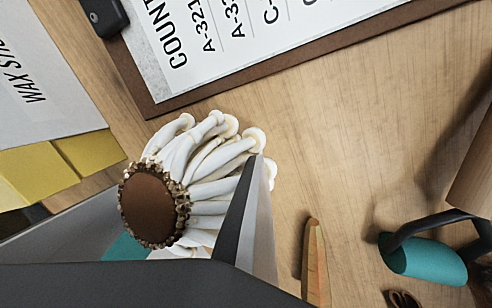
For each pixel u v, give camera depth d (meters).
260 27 0.089
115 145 0.156
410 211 0.118
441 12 0.074
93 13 0.099
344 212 0.132
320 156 0.117
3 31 0.105
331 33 0.084
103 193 0.075
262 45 0.092
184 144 0.057
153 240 0.067
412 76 0.086
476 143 0.080
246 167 0.061
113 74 0.129
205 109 0.123
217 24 0.093
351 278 0.162
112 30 0.104
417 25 0.078
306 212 0.141
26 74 0.110
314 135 0.112
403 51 0.083
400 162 0.106
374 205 0.123
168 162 0.061
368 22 0.079
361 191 0.121
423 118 0.093
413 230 0.098
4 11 0.108
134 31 0.106
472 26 0.074
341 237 0.143
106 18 0.099
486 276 0.096
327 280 0.139
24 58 0.111
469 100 0.085
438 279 0.102
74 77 0.136
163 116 0.135
